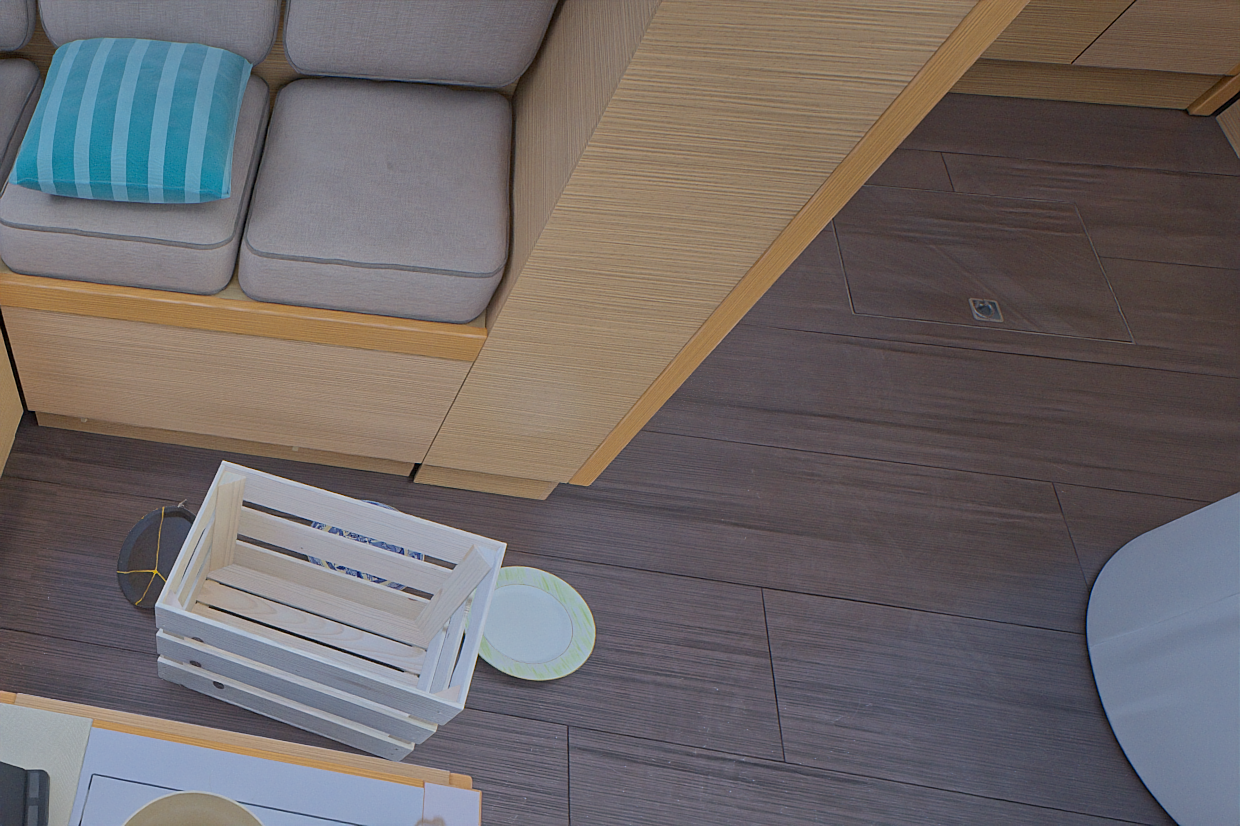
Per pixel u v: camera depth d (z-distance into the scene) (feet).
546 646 3.872
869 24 2.040
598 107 2.421
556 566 4.090
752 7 2.056
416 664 3.817
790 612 3.925
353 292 3.219
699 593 3.990
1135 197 5.106
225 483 3.332
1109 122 5.435
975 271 4.878
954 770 3.556
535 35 3.103
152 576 4.026
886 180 5.268
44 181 3.052
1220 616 3.277
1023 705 3.674
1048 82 5.470
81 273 3.415
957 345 4.628
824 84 2.183
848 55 2.110
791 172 2.412
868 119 2.239
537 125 3.082
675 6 2.087
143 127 2.926
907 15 2.008
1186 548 3.546
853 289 4.852
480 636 2.939
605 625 3.934
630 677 3.809
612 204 2.616
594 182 2.561
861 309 4.779
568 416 3.561
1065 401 4.422
